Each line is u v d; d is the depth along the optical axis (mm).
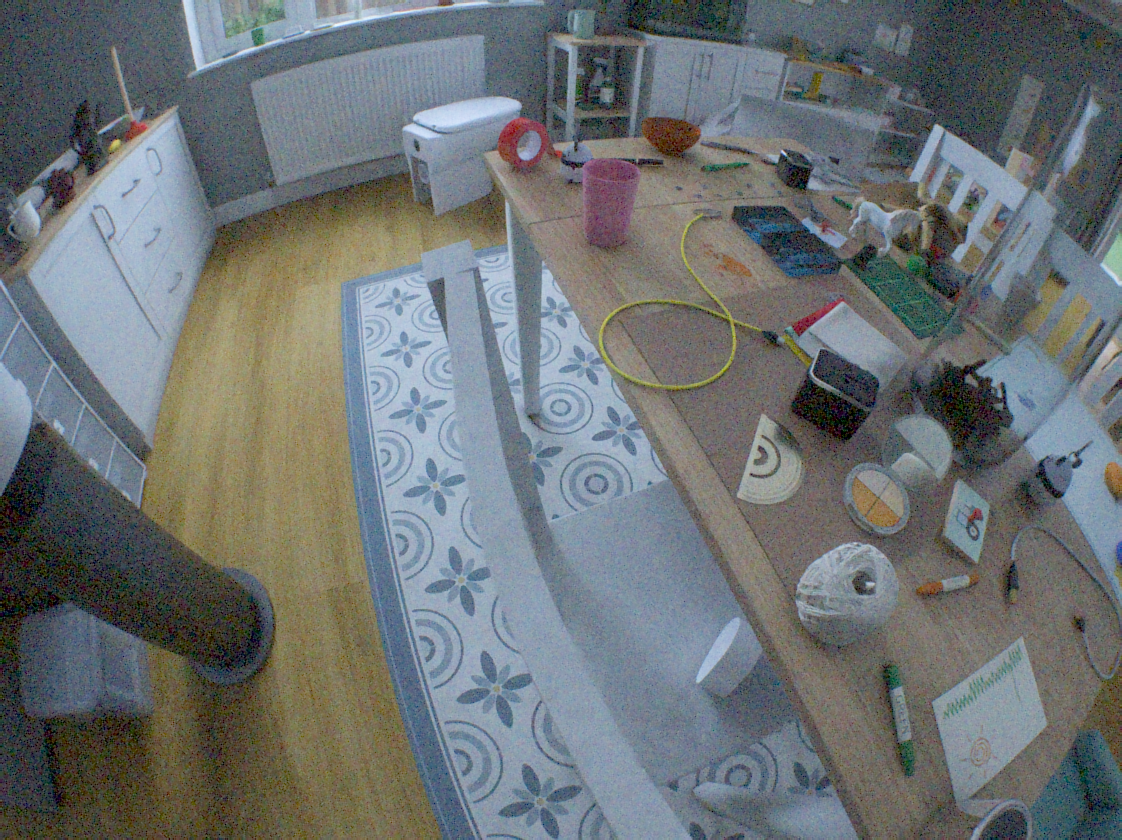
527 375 1220
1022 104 2215
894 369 468
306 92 1742
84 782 458
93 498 458
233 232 2039
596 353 1531
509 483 190
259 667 834
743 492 379
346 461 1226
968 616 300
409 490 1184
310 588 989
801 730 824
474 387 222
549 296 1705
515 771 775
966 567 331
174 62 1327
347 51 1766
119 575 486
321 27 1601
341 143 2027
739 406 439
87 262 875
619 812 113
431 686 879
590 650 556
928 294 606
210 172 1863
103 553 455
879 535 349
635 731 489
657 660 549
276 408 1325
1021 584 312
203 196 1805
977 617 298
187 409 1295
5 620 635
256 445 1233
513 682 901
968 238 916
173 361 1433
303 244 1927
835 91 2887
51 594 763
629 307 527
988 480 390
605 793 117
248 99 1698
